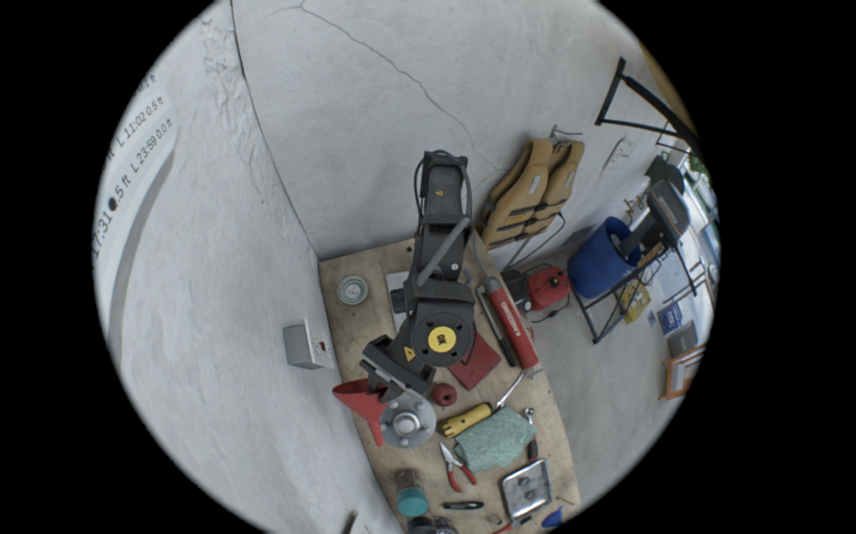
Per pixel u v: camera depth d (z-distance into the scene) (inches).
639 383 44.02
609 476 25.17
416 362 11.07
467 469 16.96
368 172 23.33
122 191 2.03
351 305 27.87
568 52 14.18
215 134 7.75
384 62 14.08
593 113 22.64
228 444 3.80
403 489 12.61
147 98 2.11
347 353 24.71
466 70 16.11
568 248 75.33
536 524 9.79
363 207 27.44
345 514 6.82
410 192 27.85
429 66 15.24
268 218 15.02
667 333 50.23
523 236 38.71
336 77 14.02
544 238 56.93
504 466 16.95
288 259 18.02
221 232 8.20
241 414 5.43
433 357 8.30
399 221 31.92
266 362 9.20
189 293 5.19
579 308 62.48
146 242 3.39
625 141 28.96
